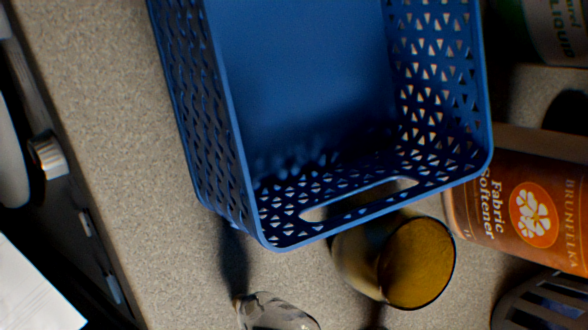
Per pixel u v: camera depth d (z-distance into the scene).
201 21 0.530
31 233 1.222
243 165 0.556
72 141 0.616
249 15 0.641
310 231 0.608
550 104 0.810
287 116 0.680
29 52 0.594
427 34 0.657
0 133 0.837
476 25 0.608
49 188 0.905
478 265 0.828
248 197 0.565
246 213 0.585
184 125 0.637
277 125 0.679
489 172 0.708
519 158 0.678
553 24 0.691
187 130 0.638
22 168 0.890
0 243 0.740
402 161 0.697
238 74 0.651
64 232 0.954
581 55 0.690
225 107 0.543
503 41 0.755
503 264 0.843
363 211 0.626
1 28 0.669
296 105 0.681
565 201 0.642
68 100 0.605
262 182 0.687
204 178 0.637
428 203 0.778
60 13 0.585
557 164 0.646
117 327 0.945
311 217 0.726
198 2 0.521
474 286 0.834
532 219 0.681
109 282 0.810
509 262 0.846
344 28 0.681
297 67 0.672
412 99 0.702
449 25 0.633
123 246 0.656
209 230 0.685
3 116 0.826
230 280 0.707
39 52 0.587
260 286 0.722
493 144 0.646
